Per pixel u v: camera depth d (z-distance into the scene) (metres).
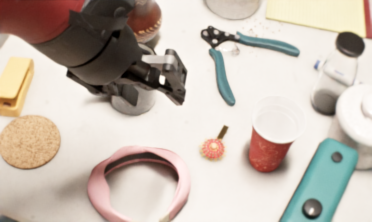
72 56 0.504
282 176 0.810
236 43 0.968
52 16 0.454
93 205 0.765
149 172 0.815
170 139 0.852
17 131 0.851
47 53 0.500
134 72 0.584
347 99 0.787
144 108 0.869
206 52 0.963
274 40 0.964
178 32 0.992
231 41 0.980
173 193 0.794
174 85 0.595
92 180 0.763
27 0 0.428
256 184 0.803
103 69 0.537
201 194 0.793
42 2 0.439
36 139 0.842
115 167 0.805
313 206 0.681
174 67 0.567
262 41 0.962
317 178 0.720
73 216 0.769
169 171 0.817
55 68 0.939
